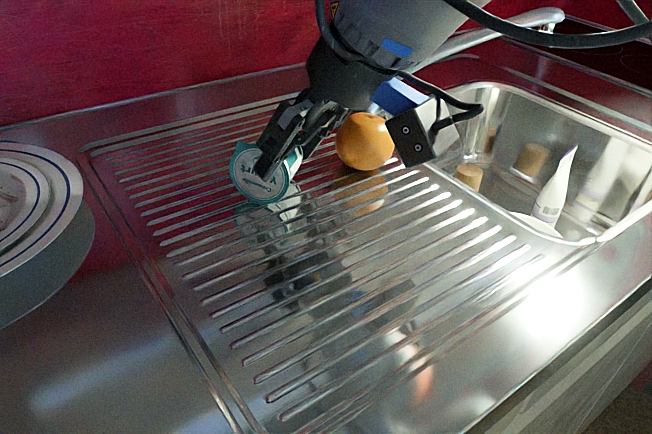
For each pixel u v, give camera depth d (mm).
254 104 714
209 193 544
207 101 709
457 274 461
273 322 404
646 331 861
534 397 521
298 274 448
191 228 495
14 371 342
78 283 413
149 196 534
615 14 1131
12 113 617
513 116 849
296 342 389
